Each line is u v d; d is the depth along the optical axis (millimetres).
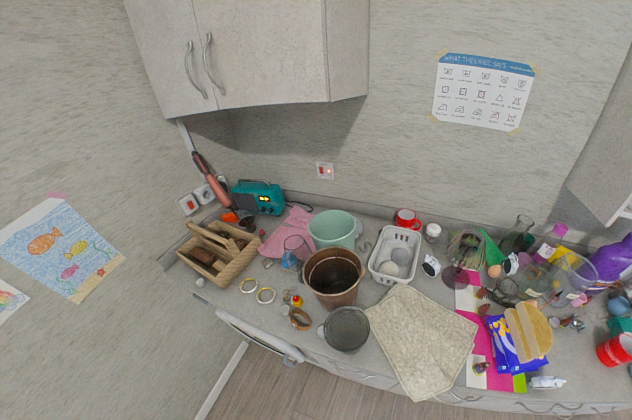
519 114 501
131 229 482
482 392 370
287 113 720
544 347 322
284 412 882
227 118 785
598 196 412
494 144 586
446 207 802
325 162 815
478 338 475
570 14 290
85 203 336
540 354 312
